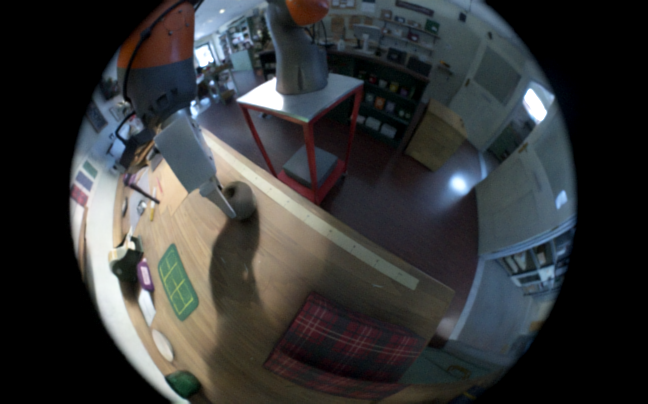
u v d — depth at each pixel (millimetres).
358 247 241
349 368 100
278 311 193
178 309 157
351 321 135
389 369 92
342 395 69
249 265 226
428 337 150
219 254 231
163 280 181
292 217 266
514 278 568
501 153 1439
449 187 1323
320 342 122
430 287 200
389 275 218
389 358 102
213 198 161
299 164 1036
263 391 93
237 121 1849
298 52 334
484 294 724
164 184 306
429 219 1171
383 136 1497
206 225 256
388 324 165
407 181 1348
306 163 1039
